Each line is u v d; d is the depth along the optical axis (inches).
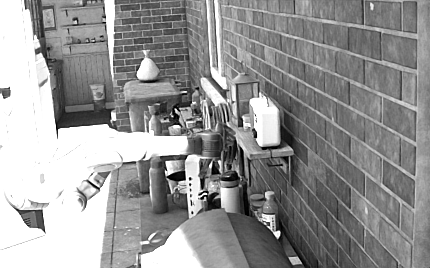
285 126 96.64
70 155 67.82
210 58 206.41
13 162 78.39
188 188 107.43
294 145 91.64
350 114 65.35
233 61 144.06
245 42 125.51
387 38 53.50
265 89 109.72
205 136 70.35
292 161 90.21
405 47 49.96
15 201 75.49
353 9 61.15
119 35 265.26
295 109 89.27
